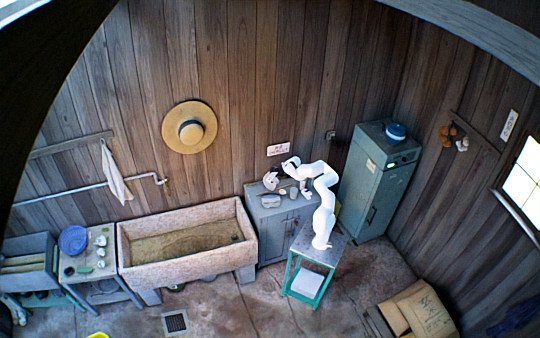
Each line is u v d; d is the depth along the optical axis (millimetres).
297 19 1840
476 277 1910
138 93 1776
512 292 1487
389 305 2285
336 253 2053
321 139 2632
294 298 2636
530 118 1290
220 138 2242
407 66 2391
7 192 165
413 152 2376
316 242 2083
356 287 2708
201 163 2321
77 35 419
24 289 1784
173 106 1936
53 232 2155
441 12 771
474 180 1910
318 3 1801
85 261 1994
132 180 2171
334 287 2721
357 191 2789
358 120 2654
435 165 2337
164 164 2198
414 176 2628
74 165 1883
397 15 2056
